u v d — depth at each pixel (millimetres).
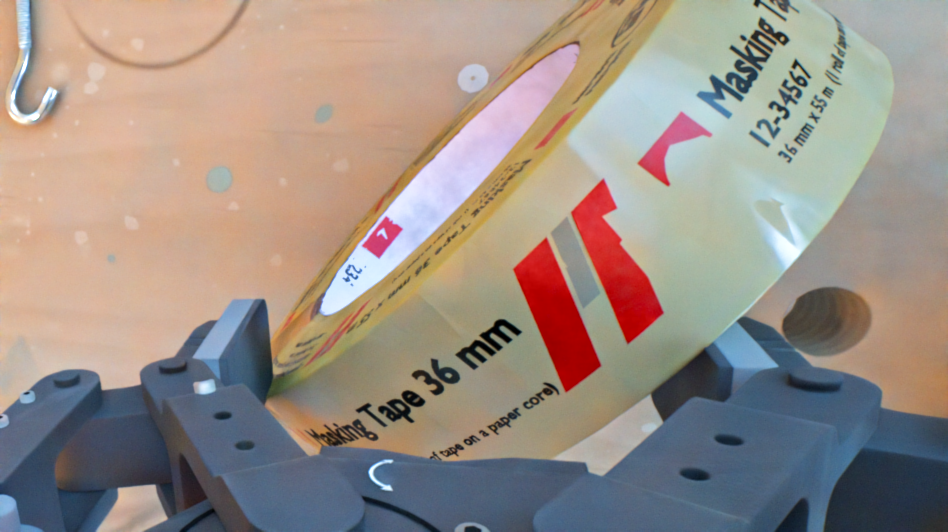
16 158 278
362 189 246
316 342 164
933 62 199
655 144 114
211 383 113
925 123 202
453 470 95
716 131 114
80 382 137
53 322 287
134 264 273
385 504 90
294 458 92
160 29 254
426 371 132
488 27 227
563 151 116
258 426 101
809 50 120
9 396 299
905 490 91
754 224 112
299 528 75
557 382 123
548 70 180
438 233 140
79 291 281
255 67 248
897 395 216
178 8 251
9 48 270
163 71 257
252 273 262
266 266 260
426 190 215
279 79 247
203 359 141
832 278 215
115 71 261
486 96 207
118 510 295
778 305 220
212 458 95
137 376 282
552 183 117
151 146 263
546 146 120
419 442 141
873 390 95
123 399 139
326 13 239
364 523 76
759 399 97
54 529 121
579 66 141
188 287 269
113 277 276
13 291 289
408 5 232
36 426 123
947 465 88
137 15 255
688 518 68
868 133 115
